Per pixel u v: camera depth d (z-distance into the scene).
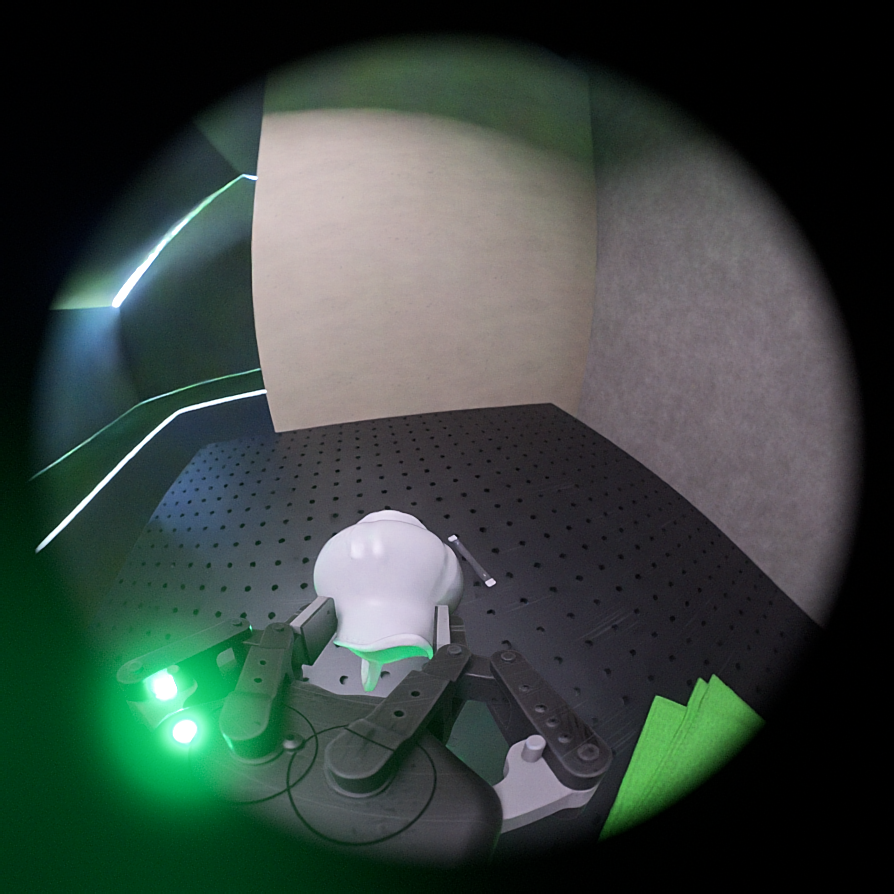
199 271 3.448
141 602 0.212
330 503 0.502
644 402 0.891
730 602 0.241
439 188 0.637
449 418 0.861
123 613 0.179
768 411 0.393
